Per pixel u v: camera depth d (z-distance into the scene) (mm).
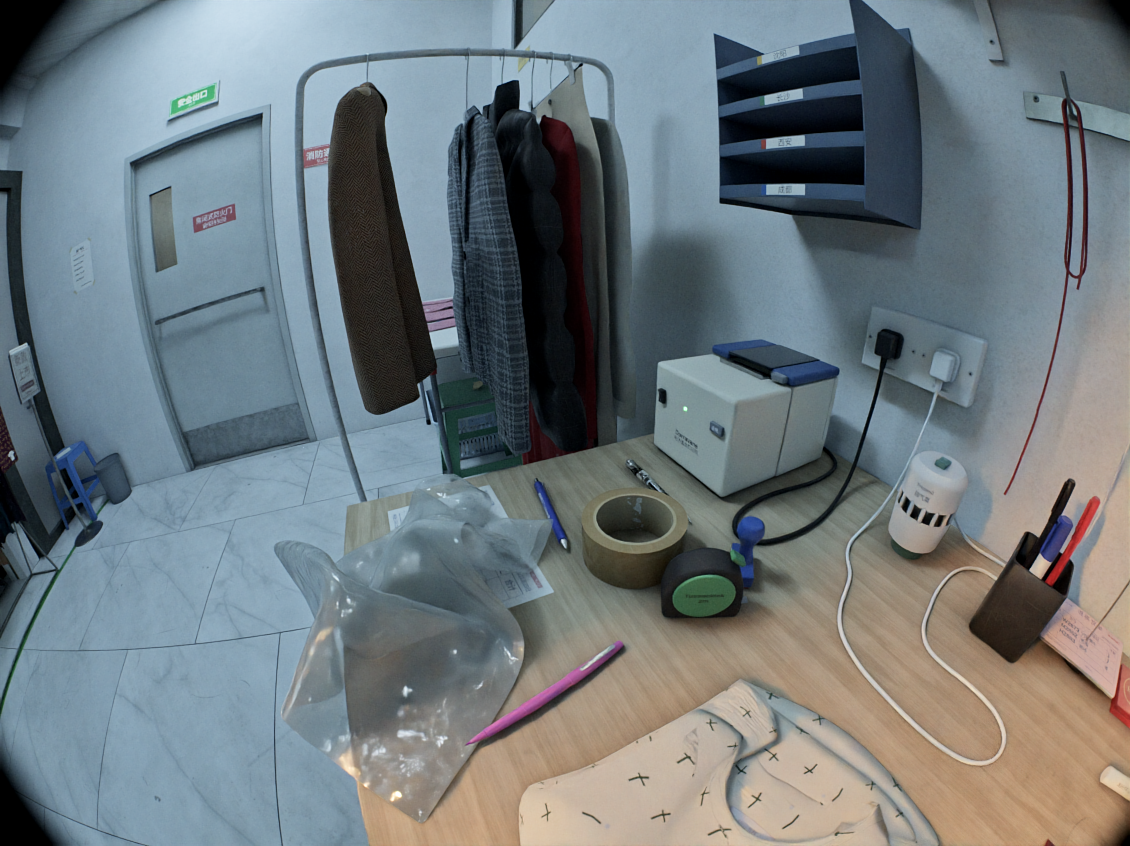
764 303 693
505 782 212
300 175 583
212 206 1487
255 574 1258
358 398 2324
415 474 1956
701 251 809
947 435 423
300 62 1311
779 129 471
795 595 356
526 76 1394
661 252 935
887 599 329
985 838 87
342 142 435
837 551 403
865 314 510
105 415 1464
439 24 1536
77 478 1221
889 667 261
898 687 240
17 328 752
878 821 139
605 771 204
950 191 327
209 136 1280
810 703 250
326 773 660
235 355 1900
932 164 333
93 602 842
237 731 679
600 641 328
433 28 1537
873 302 492
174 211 1361
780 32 430
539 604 367
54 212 750
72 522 1240
